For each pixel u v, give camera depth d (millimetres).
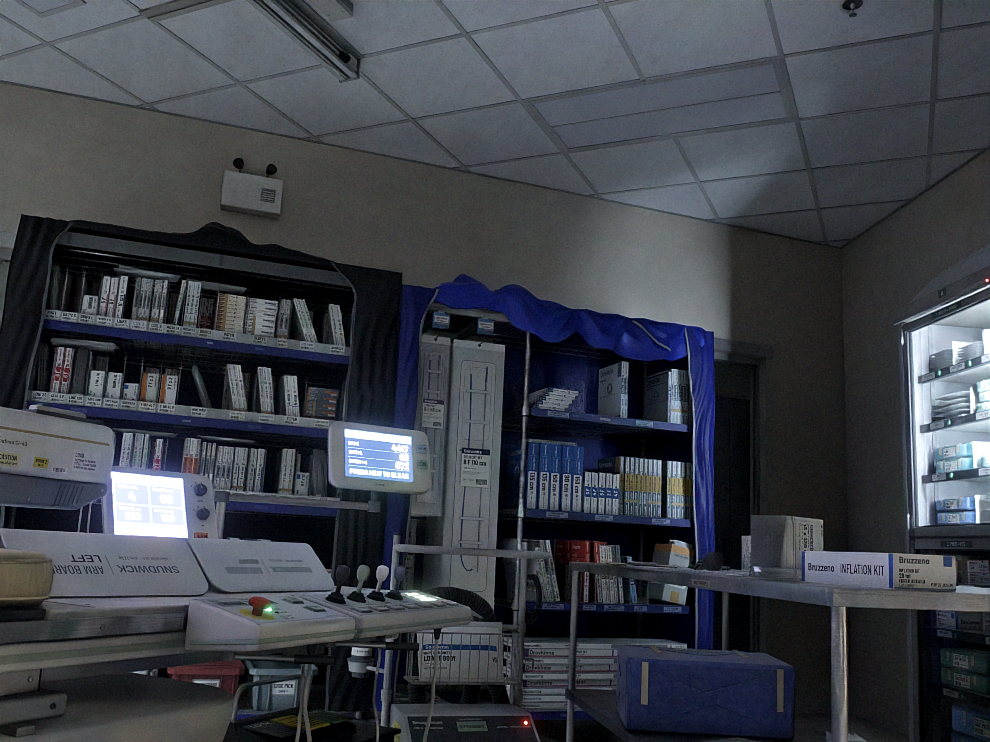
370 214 4838
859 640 5373
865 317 5586
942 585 1511
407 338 3954
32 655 1156
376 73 4054
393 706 2606
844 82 3906
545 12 3520
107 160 4397
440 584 3952
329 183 4784
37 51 3987
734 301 5595
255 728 1908
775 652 5297
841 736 1379
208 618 1338
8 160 4233
